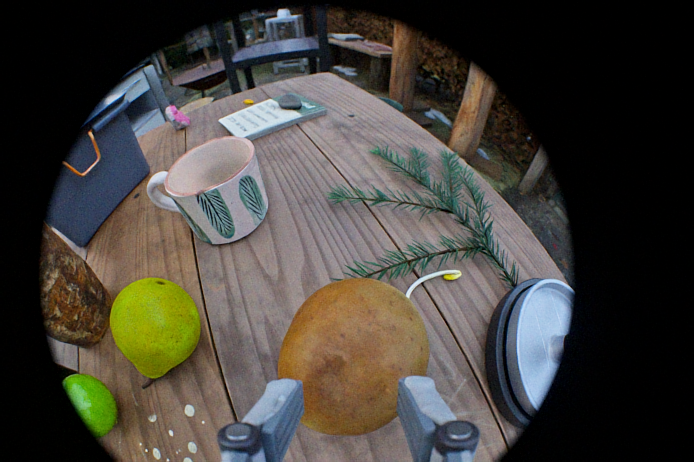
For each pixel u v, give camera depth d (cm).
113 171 26.2
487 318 17.2
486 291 18.4
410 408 6.6
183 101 256.3
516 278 18.5
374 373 10.4
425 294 19.0
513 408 11.7
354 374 10.6
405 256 21.0
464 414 13.9
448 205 21.6
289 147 30.6
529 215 113.7
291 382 8.8
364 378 10.4
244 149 21.2
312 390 10.5
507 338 13.7
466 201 23.5
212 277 21.7
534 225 109.7
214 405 16.2
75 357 18.6
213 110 41.7
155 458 13.9
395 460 13.2
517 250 19.9
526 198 120.8
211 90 260.0
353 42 191.2
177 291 15.8
